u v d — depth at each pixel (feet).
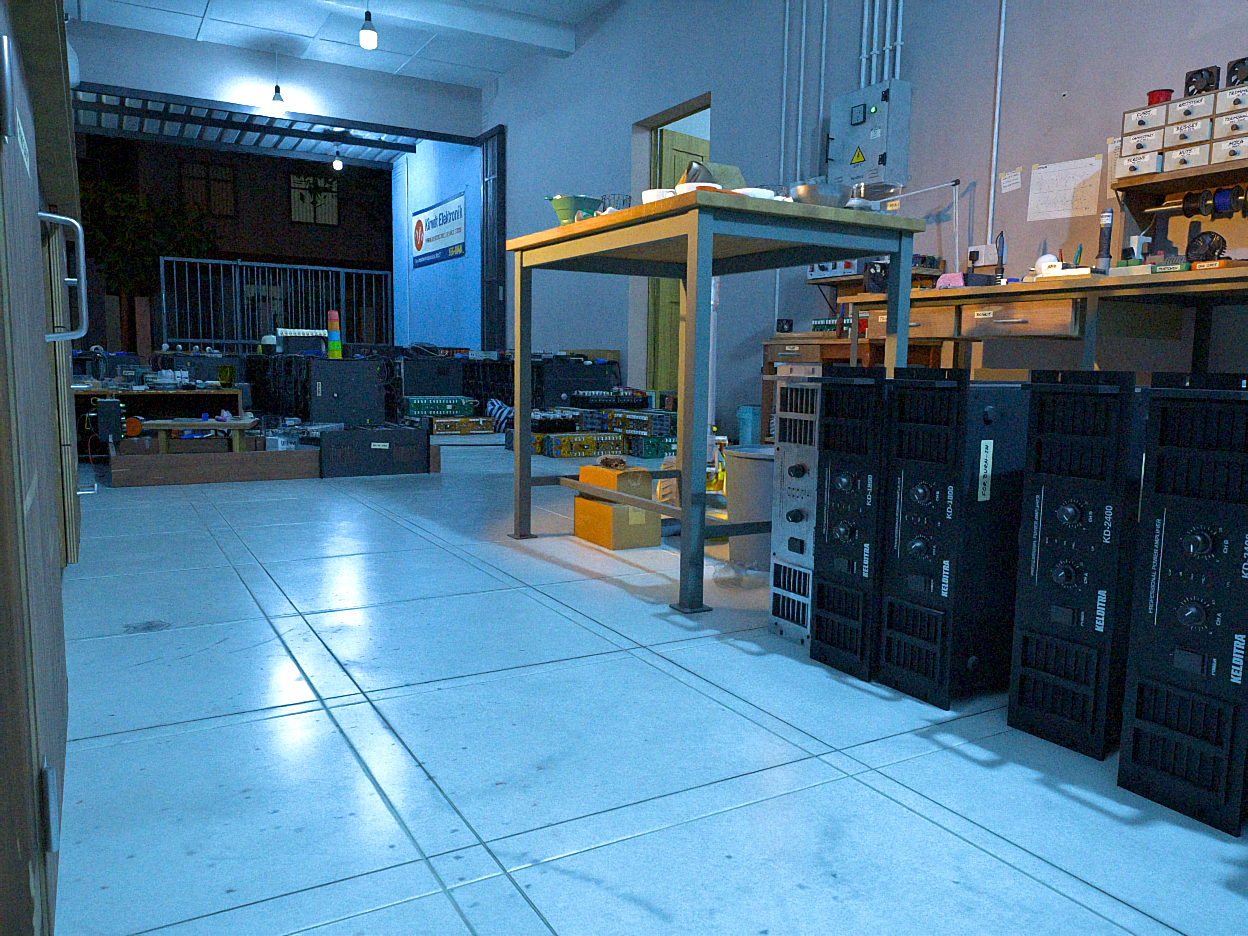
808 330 16.614
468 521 9.489
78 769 3.696
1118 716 3.980
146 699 4.456
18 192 2.424
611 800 3.509
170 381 14.005
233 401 14.938
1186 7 10.716
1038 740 4.143
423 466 13.371
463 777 3.682
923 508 4.546
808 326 16.609
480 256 30.289
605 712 4.388
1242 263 8.280
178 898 2.831
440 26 22.160
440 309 33.984
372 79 27.834
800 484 5.412
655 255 8.620
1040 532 4.115
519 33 23.094
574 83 24.001
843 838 3.257
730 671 5.003
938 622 4.466
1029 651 4.216
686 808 3.456
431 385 22.952
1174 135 9.994
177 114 31.400
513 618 5.958
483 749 3.949
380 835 3.224
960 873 3.044
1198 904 2.889
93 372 16.202
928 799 3.560
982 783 3.705
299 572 7.125
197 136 34.595
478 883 2.940
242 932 2.669
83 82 24.196
